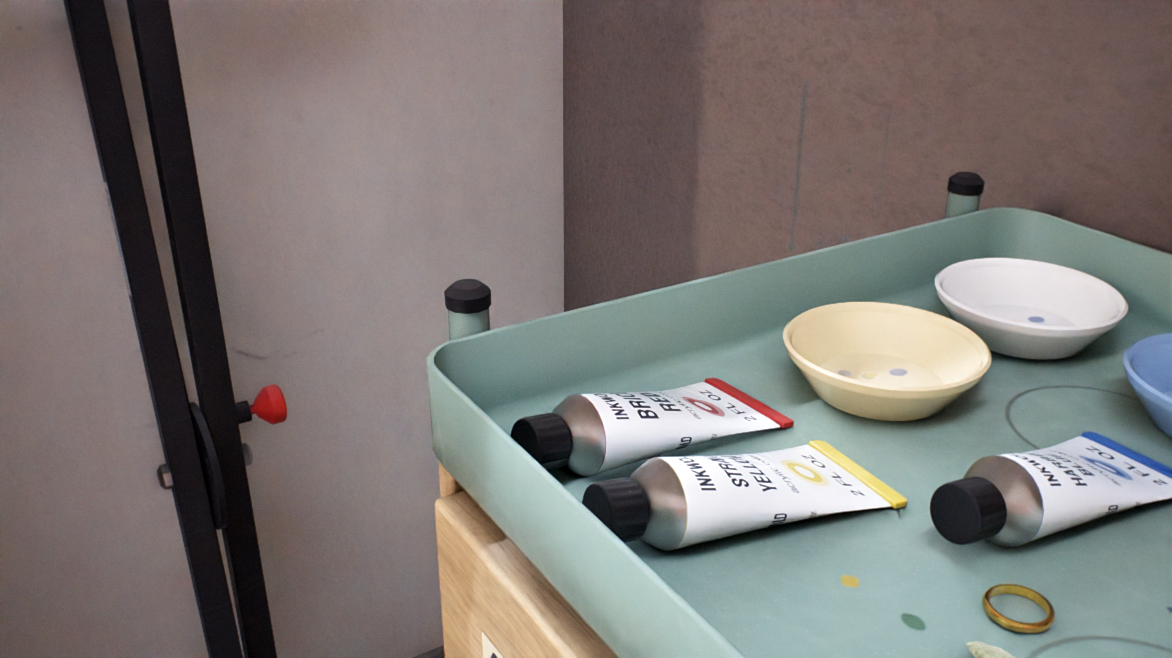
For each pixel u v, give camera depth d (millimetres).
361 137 992
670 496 350
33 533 963
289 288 1008
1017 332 482
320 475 1102
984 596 339
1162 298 523
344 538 1147
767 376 484
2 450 922
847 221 779
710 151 901
